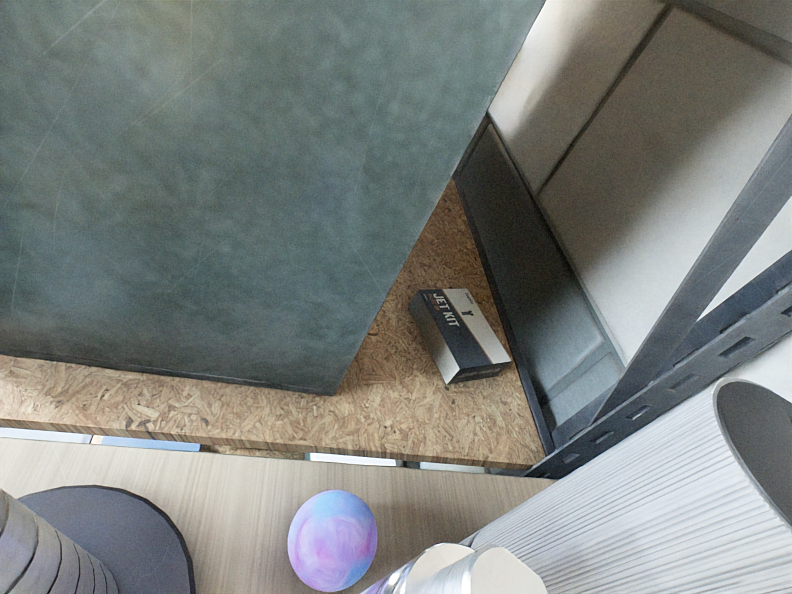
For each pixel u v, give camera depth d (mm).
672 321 228
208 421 287
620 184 407
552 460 345
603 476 129
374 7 151
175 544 162
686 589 105
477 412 378
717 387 113
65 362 277
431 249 524
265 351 286
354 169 196
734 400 110
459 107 179
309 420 314
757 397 115
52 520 154
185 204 201
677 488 105
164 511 176
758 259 283
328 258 232
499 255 582
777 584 91
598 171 438
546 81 562
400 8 152
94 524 157
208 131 178
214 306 251
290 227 216
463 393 387
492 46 163
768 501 90
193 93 167
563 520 137
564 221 471
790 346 257
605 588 121
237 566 173
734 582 97
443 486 230
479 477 242
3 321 246
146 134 176
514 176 587
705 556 100
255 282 241
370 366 369
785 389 255
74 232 207
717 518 97
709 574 99
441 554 93
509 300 539
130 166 186
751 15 322
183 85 164
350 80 168
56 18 146
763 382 267
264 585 172
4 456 169
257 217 210
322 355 294
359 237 224
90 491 163
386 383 363
